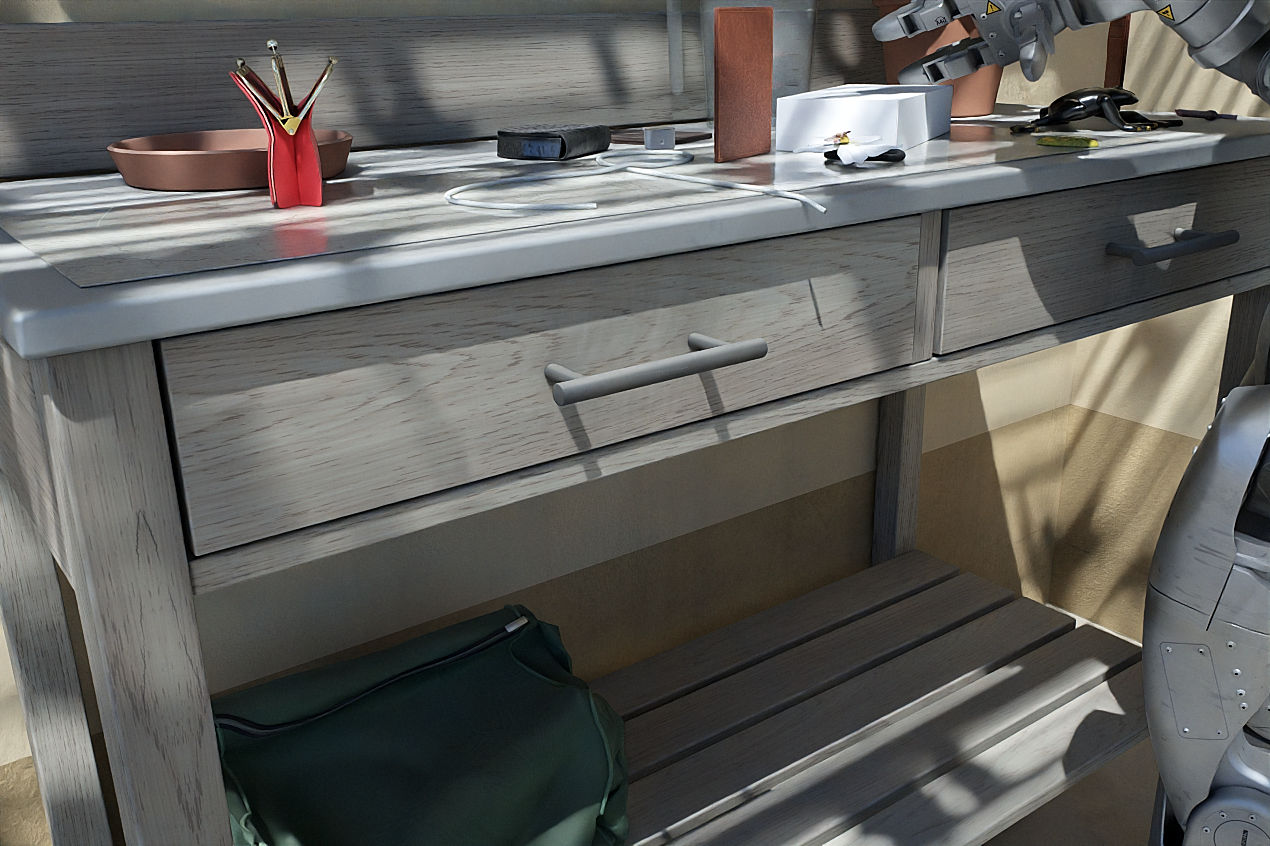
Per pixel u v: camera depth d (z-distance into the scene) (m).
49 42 0.858
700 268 0.676
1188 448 1.724
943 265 0.812
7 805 1.018
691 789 1.134
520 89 1.100
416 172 0.855
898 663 1.346
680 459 1.393
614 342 0.652
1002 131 1.046
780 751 1.190
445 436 0.602
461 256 0.564
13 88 0.852
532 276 0.593
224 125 0.948
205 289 0.495
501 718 1.009
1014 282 0.861
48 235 0.616
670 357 0.680
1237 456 0.806
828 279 0.742
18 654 0.942
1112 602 1.887
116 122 0.899
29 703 0.958
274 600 1.121
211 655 1.097
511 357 0.614
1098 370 1.819
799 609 1.472
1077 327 0.934
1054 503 1.923
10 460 0.655
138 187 0.795
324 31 0.976
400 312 0.568
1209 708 0.877
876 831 1.071
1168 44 1.621
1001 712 1.248
